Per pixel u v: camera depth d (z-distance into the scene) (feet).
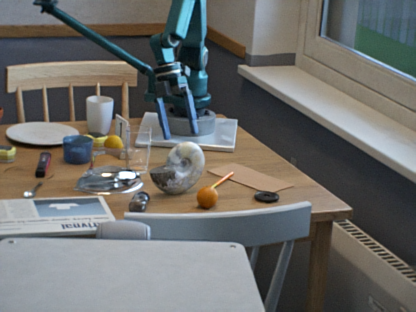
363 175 9.778
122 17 12.462
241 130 10.740
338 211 8.915
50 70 11.197
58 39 12.265
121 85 11.499
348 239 9.533
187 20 9.547
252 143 10.378
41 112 12.448
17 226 8.053
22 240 6.783
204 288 6.316
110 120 10.261
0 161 9.405
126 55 10.345
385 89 10.351
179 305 6.093
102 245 6.789
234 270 6.573
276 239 7.868
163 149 10.037
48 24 12.147
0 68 12.123
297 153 10.892
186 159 8.933
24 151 9.730
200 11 9.913
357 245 9.406
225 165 9.684
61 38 12.274
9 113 12.315
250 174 9.512
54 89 12.423
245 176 9.456
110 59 12.560
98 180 8.879
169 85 9.516
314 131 10.548
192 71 10.233
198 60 10.150
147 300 6.125
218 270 6.558
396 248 9.364
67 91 12.486
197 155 8.953
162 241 6.908
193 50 10.166
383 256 9.154
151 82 10.428
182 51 10.179
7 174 9.160
